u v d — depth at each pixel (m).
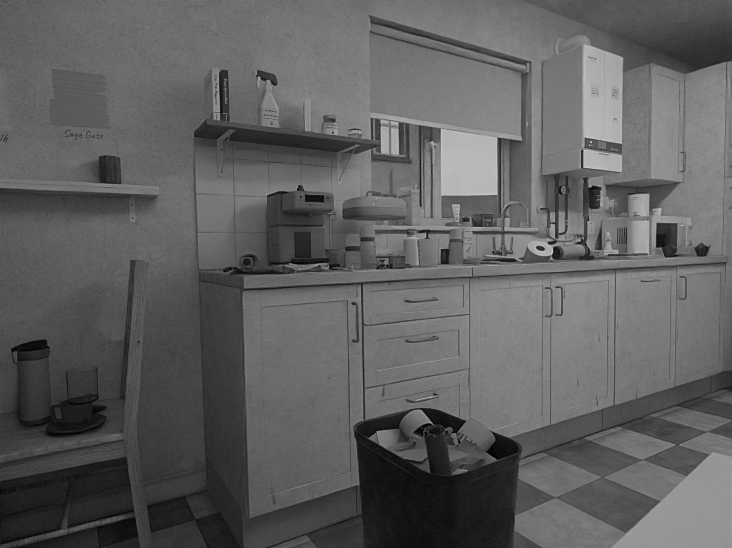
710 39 3.399
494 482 1.063
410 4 2.416
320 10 2.161
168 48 1.837
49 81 1.644
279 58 2.069
